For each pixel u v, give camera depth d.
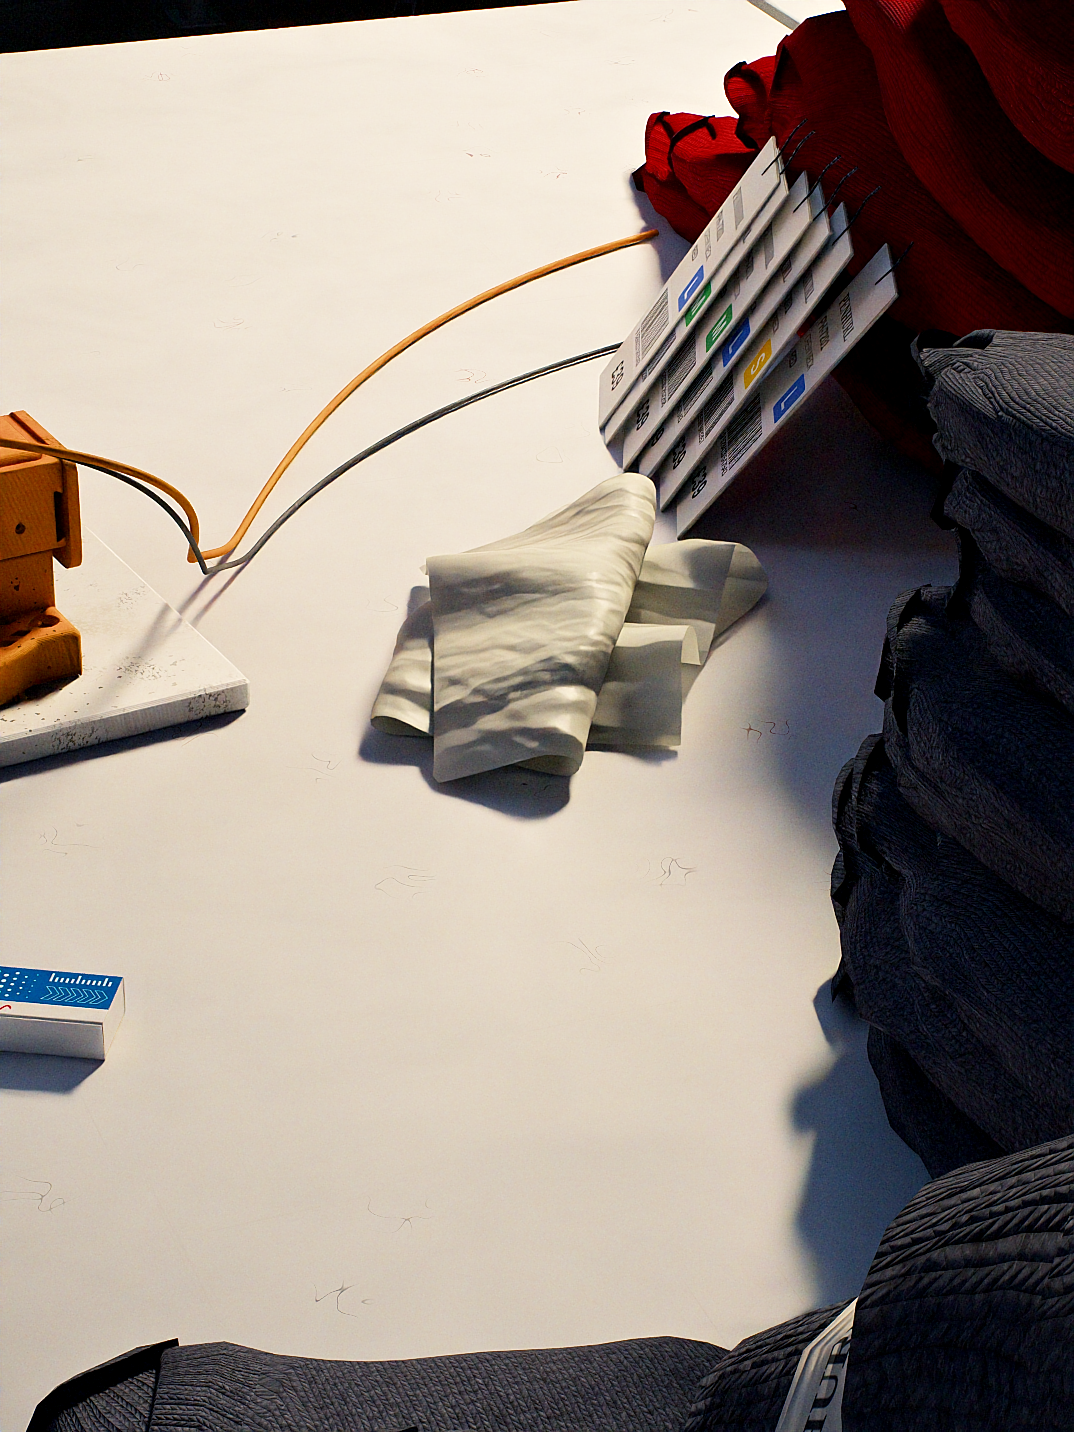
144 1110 0.901
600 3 1.849
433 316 1.425
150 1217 0.859
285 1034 0.935
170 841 1.029
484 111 1.676
